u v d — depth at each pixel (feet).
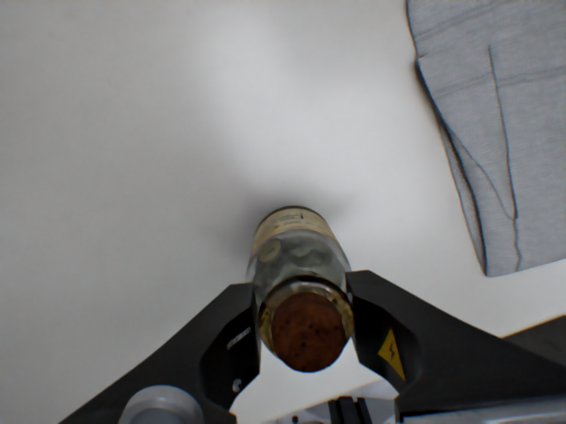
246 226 0.874
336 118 0.846
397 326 0.426
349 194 0.868
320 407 2.206
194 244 0.877
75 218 0.866
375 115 0.847
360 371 0.922
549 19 0.806
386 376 0.470
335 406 2.282
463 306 0.905
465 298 0.903
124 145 0.847
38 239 0.870
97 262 0.879
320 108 0.843
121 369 0.912
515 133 0.829
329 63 0.832
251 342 0.491
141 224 0.870
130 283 0.886
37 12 0.809
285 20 0.819
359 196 0.869
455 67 0.815
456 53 0.811
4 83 0.826
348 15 0.820
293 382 0.923
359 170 0.862
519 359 0.344
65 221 0.866
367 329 0.480
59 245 0.873
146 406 0.282
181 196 0.863
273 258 0.591
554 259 0.859
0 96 0.830
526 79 0.814
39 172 0.851
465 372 0.336
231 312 0.477
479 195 0.828
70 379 0.914
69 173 0.853
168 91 0.834
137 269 0.882
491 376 0.328
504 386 0.316
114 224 0.869
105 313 0.894
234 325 0.465
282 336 0.462
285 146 0.852
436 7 0.801
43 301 0.889
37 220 0.865
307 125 0.847
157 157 0.851
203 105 0.839
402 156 0.859
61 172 0.852
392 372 0.455
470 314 0.908
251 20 0.818
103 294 0.889
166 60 0.826
